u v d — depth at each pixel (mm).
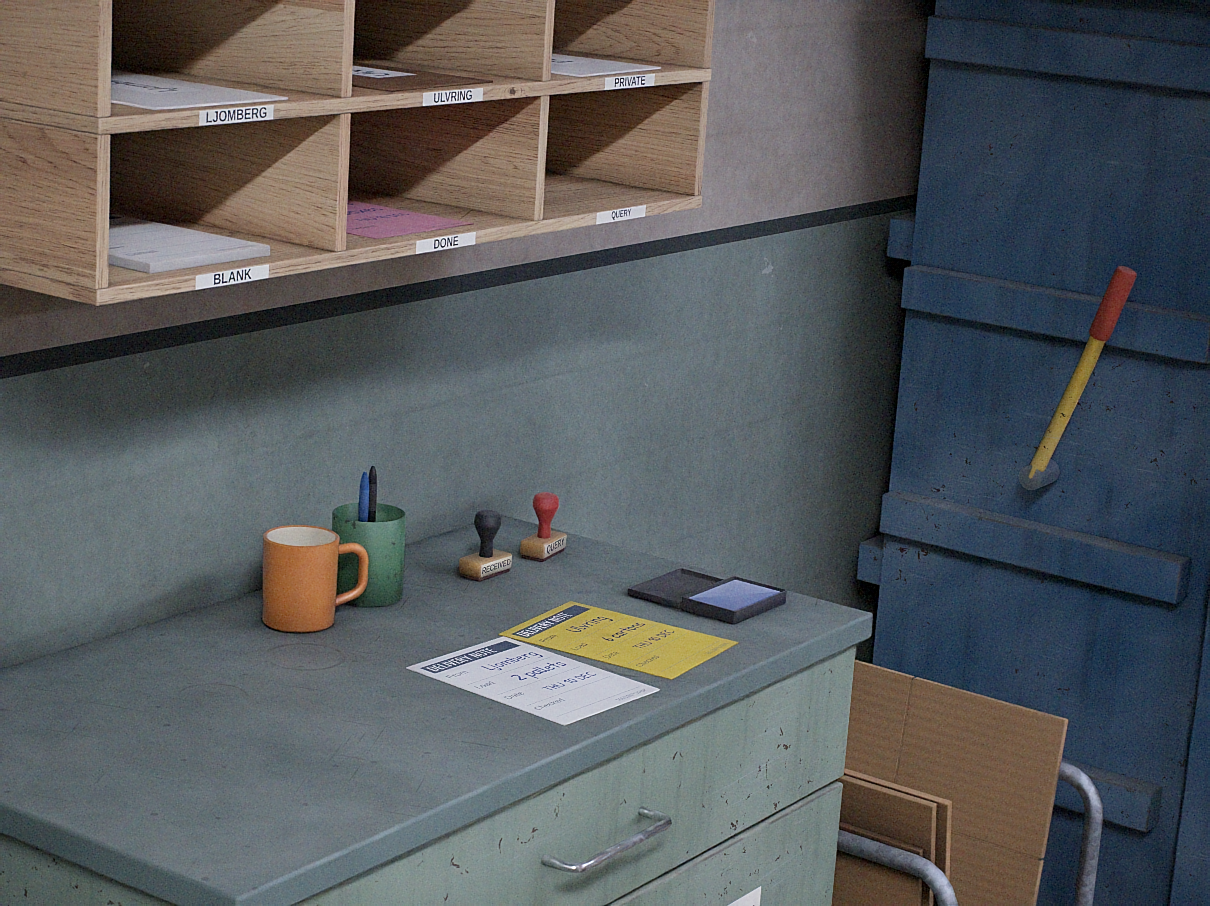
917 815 2924
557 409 3096
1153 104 3329
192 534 2591
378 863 2079
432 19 2505
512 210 2487
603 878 2407
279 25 2227
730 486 3485
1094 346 3327
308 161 2235
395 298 2790
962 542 3565
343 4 2179
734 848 2615
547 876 2323
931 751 3333
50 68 1988
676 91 2697
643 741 2395
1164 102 3319
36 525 2406
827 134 3513
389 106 2252
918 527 3604
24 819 2074
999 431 3548
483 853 2227
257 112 2111
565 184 2730
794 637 2647
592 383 3149
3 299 2314
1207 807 3394
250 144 2273
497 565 2785
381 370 2795
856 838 2960
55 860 2075
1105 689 3519
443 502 2940
